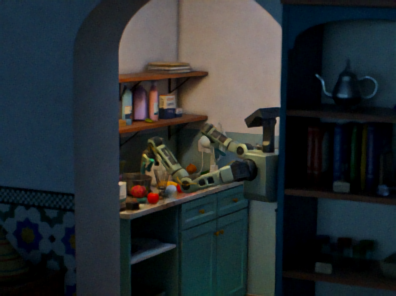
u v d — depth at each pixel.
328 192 3.485
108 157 4.465
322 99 3.775
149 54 6.473
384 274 3.564
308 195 3.506
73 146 4.207
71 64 4.143
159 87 6.634
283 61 3.449
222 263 6.547
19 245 4.390
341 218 3.830
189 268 6.124
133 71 6.314
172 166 5.608
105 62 4.365
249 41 6.624
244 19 6.610
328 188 3.567
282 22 3.426
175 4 6.716
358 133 3.553
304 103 3.630
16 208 4.361
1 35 4.241
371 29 3.663
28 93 4.242
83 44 4.190
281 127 3.493
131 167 6.406
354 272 3.607
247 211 6.816
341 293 3.883
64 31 4.128
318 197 3.495
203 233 6.241
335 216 3.837
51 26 4.146
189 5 6.730
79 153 4.252
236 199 6.574
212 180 5.541
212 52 6.730
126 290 5.518
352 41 3.696
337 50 3.722
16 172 4.333
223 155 6.284
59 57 4.158
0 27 4.236
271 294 6.884
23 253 4.390
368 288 3.841
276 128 6.663
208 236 6.322
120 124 5.953
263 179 5.519
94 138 4.346
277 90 6.614
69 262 4.311
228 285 6.664
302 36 3.549
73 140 4.202
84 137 4.274
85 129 4.275
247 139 6.748
